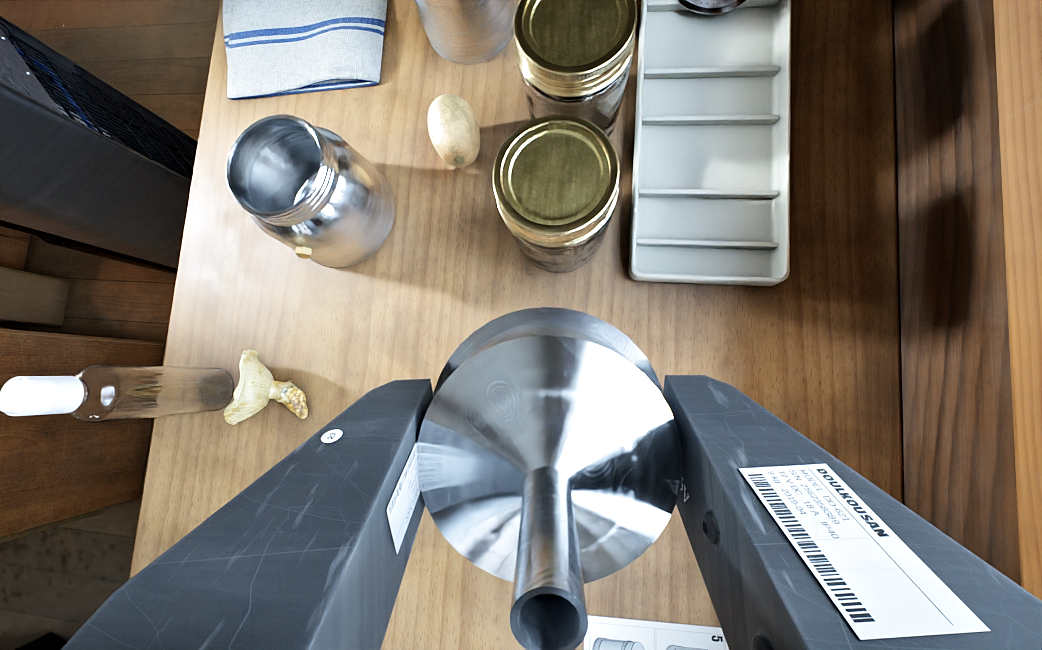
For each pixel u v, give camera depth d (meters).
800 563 0.059
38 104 0.610
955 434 0.243
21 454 1.022
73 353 1.117
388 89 0.360
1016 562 0.207
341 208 0.285
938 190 0.265
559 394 0.086
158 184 0.809
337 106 0.365
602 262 0.320
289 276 0.353
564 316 0.116
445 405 0.092
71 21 1.564
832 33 0.316
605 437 0.086
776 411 0.292
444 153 0.312
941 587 0.055
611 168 0.228
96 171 0.721
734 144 0.313
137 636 0.054
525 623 0.054
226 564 0.063
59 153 0.667
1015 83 0.165
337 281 0.346
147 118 0.975
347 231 0.300
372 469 0.080
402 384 0.107
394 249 0.343
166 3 1.515
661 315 0.310
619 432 0.087
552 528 0.062
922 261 0.274
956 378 0.245
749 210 0.307
